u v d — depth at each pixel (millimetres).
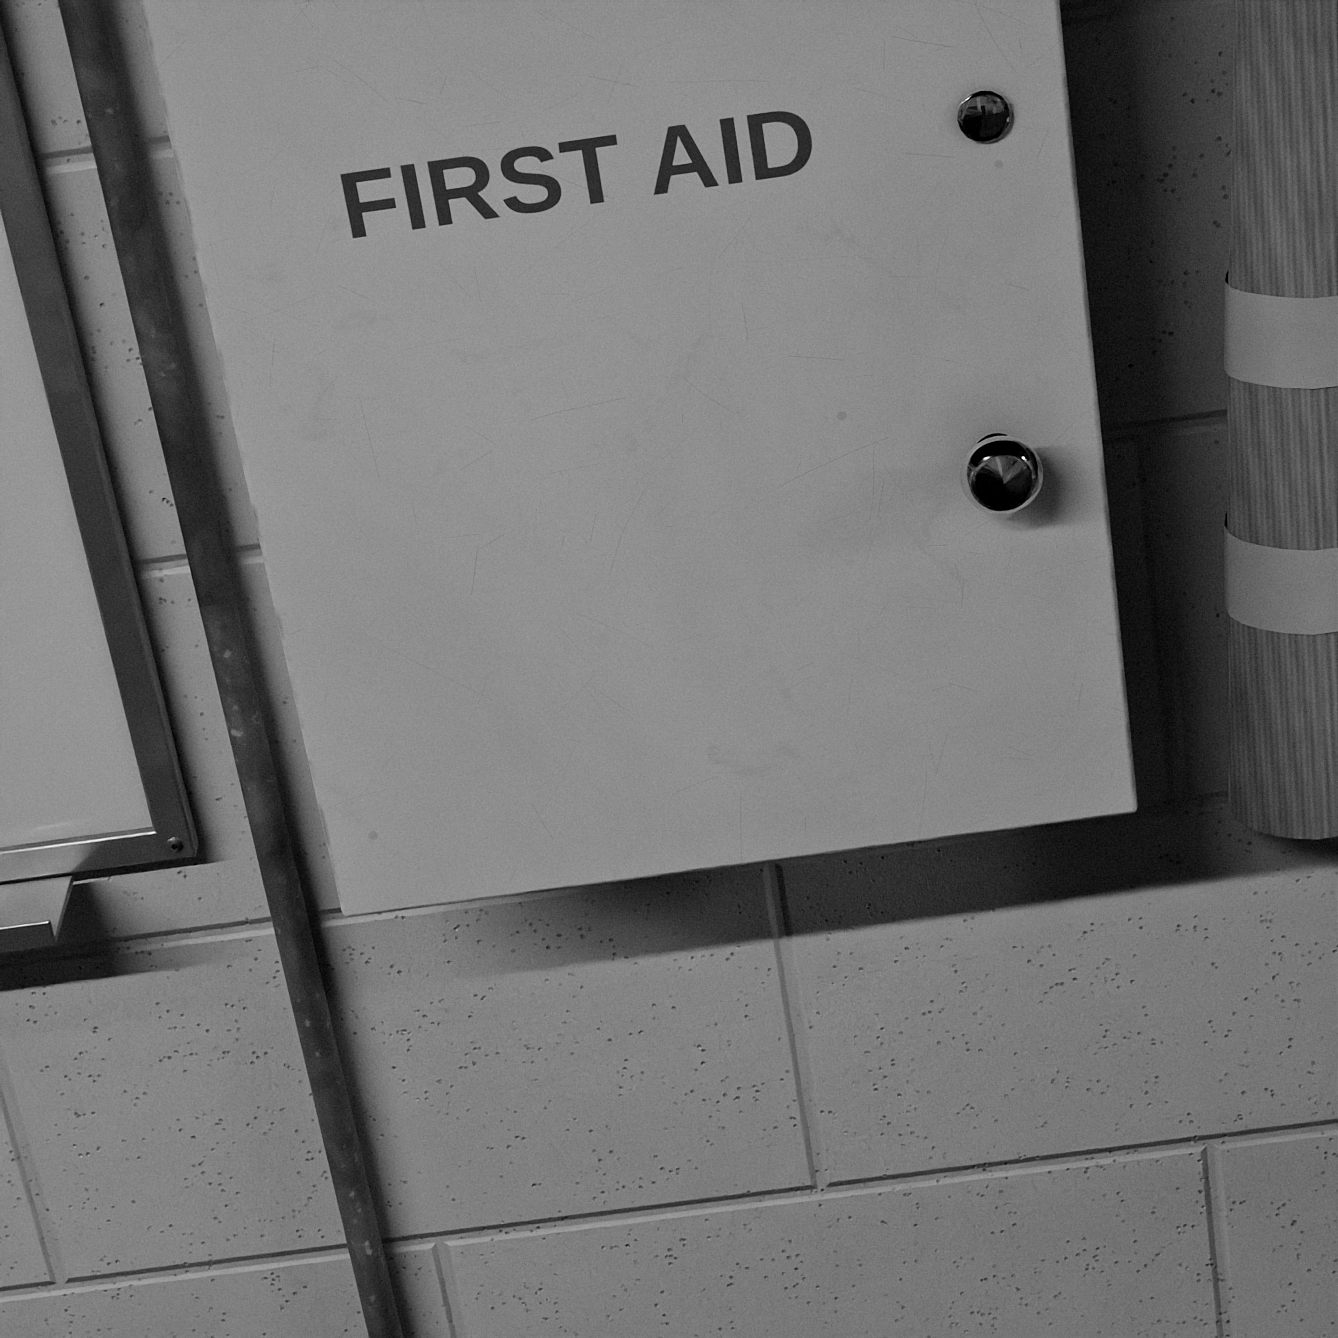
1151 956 1720
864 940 1714
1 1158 1770
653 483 1434
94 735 1645
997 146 1368
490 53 1349
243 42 1346
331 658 1470
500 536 1444
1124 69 1511
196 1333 1822
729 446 1426
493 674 1474
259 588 1623
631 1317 1820
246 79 1353
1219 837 1689
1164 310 1562
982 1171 1779
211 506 1583
